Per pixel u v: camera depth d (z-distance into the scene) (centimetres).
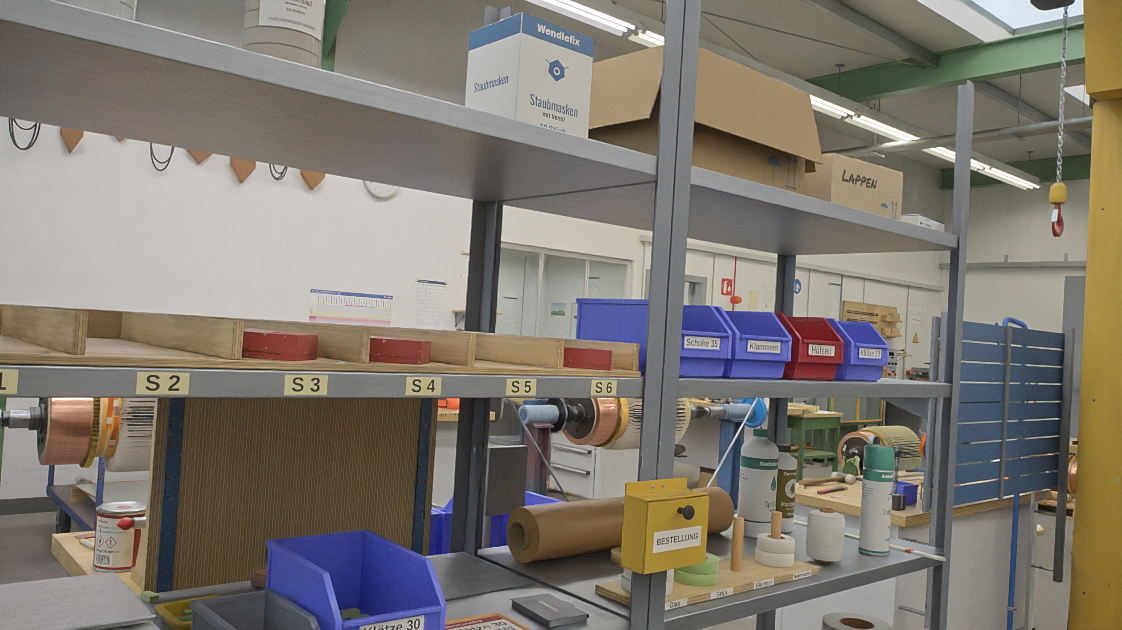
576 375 123.5
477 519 168.6
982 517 348.7
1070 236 1183.1
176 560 140.3
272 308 645.5
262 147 129.5
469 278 169.9
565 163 127.3
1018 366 347.4
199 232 610.1
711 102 145.1
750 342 151.8
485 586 146.7
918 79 826.0
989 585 354.5
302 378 96.3
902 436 660.9
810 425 743.0
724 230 191.7
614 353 135.0
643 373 143.4
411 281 721.9
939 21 731.0
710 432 798.6
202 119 112.9
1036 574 553.2
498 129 113.0
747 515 198.8
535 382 117.9
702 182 139.4
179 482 140.4
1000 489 336.7
